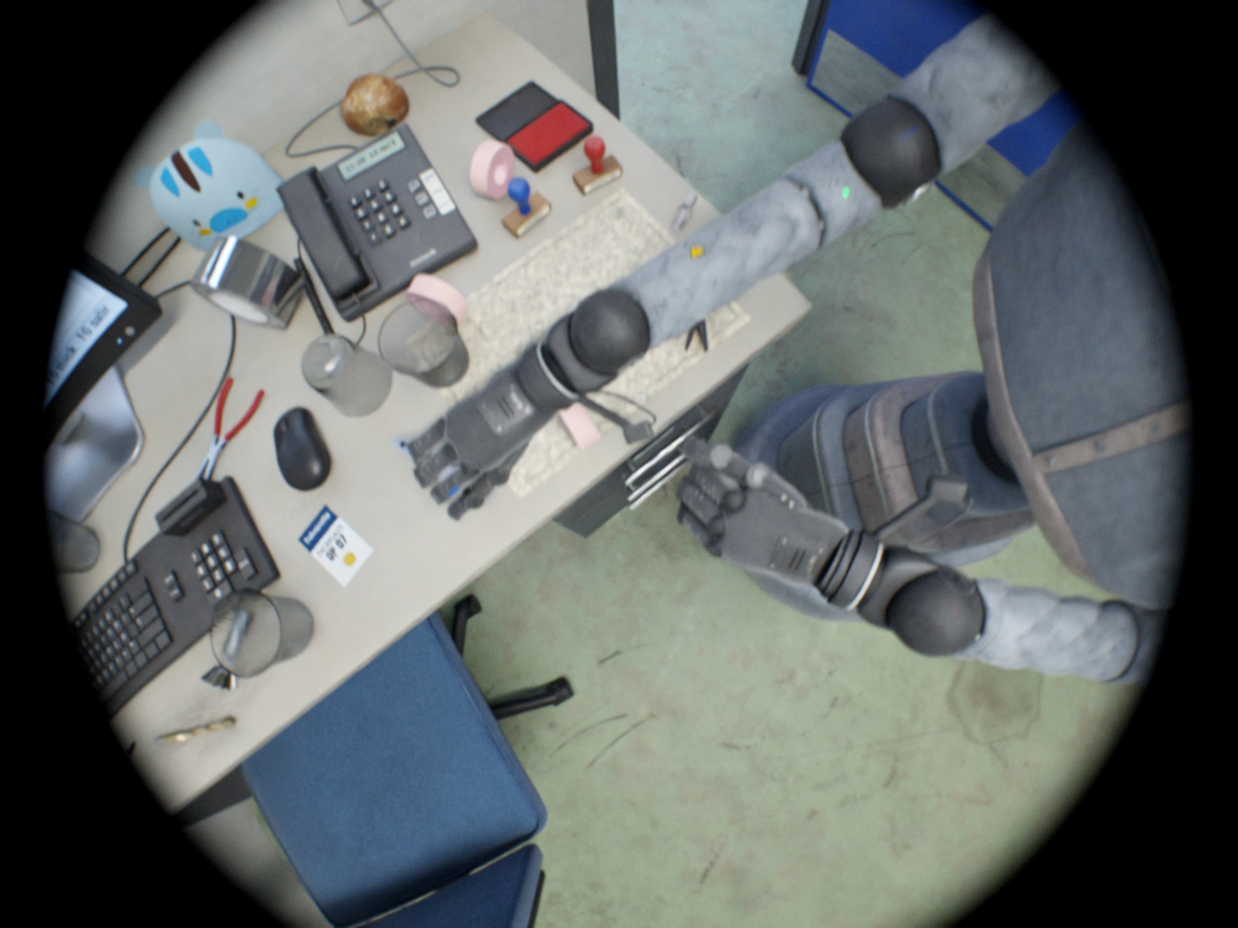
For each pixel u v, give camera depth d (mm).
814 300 1410
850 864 1081
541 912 1089
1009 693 1149
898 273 1419
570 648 1231
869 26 1252
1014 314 414
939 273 1415
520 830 739
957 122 351
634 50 1665
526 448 475
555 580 1269
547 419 464
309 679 534
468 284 635
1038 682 1149
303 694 530
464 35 746
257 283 545
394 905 717
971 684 1161
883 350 1368
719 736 1169
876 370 1355
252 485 588
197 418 613
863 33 1284
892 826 1096
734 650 1212
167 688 535
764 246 412
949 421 618
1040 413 390
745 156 1534
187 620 537
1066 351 357
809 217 411
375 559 561
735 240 408
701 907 1077
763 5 1703
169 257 679
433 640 814
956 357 1354
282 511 579
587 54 987
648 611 1242
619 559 1274
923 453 677
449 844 726
